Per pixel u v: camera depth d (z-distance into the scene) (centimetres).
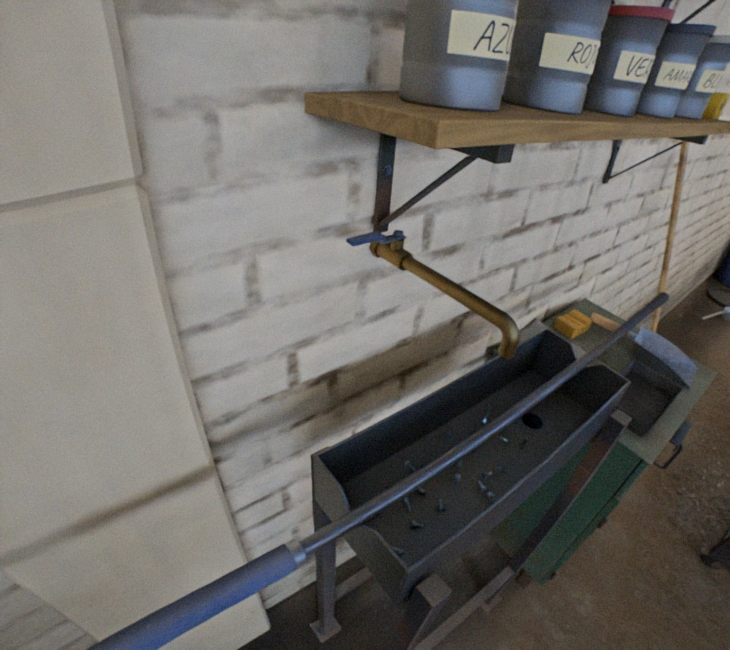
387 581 43.8
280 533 88.1
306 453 77.0
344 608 110.2
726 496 140.7
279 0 35.1
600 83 49.7
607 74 48.7
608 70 48.4
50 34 23.6
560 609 109.6
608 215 105.7
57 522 43.9
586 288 121.6
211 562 68.1
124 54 30.6
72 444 40.3
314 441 76.0
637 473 73.7
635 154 96.8
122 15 29.0
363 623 106.9
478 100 34.2
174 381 44.5
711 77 64.0
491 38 31.1
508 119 32.6
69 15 23.6
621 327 77.6
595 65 49.2
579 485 72.2
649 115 60.1
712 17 85.1
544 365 76.7
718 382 196.7
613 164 90.2
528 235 83.5
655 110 59.3
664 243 157.5
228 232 45.0
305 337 61.0
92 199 30.9
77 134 27.4
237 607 84.2
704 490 142.9
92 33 24.8
